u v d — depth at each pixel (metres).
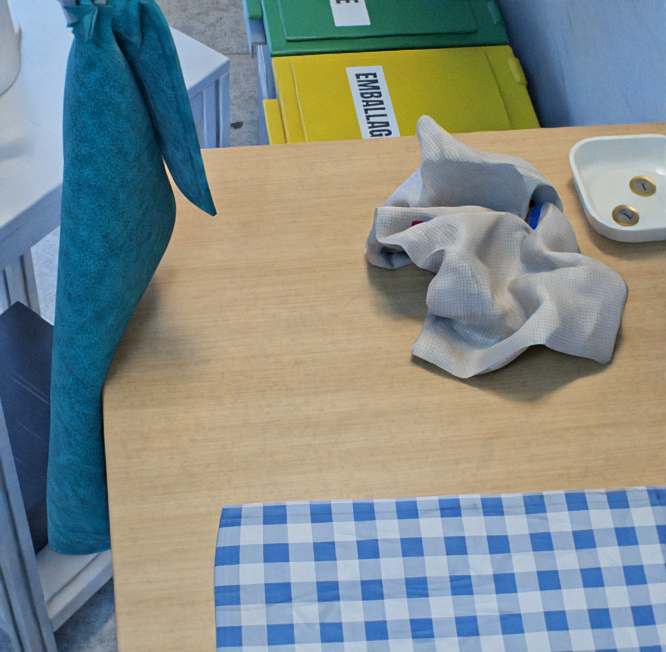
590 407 1.033
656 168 1.198
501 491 0.981
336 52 1.995
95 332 0.986
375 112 1.896
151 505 0.959
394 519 0.956
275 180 1.170
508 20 2.255
